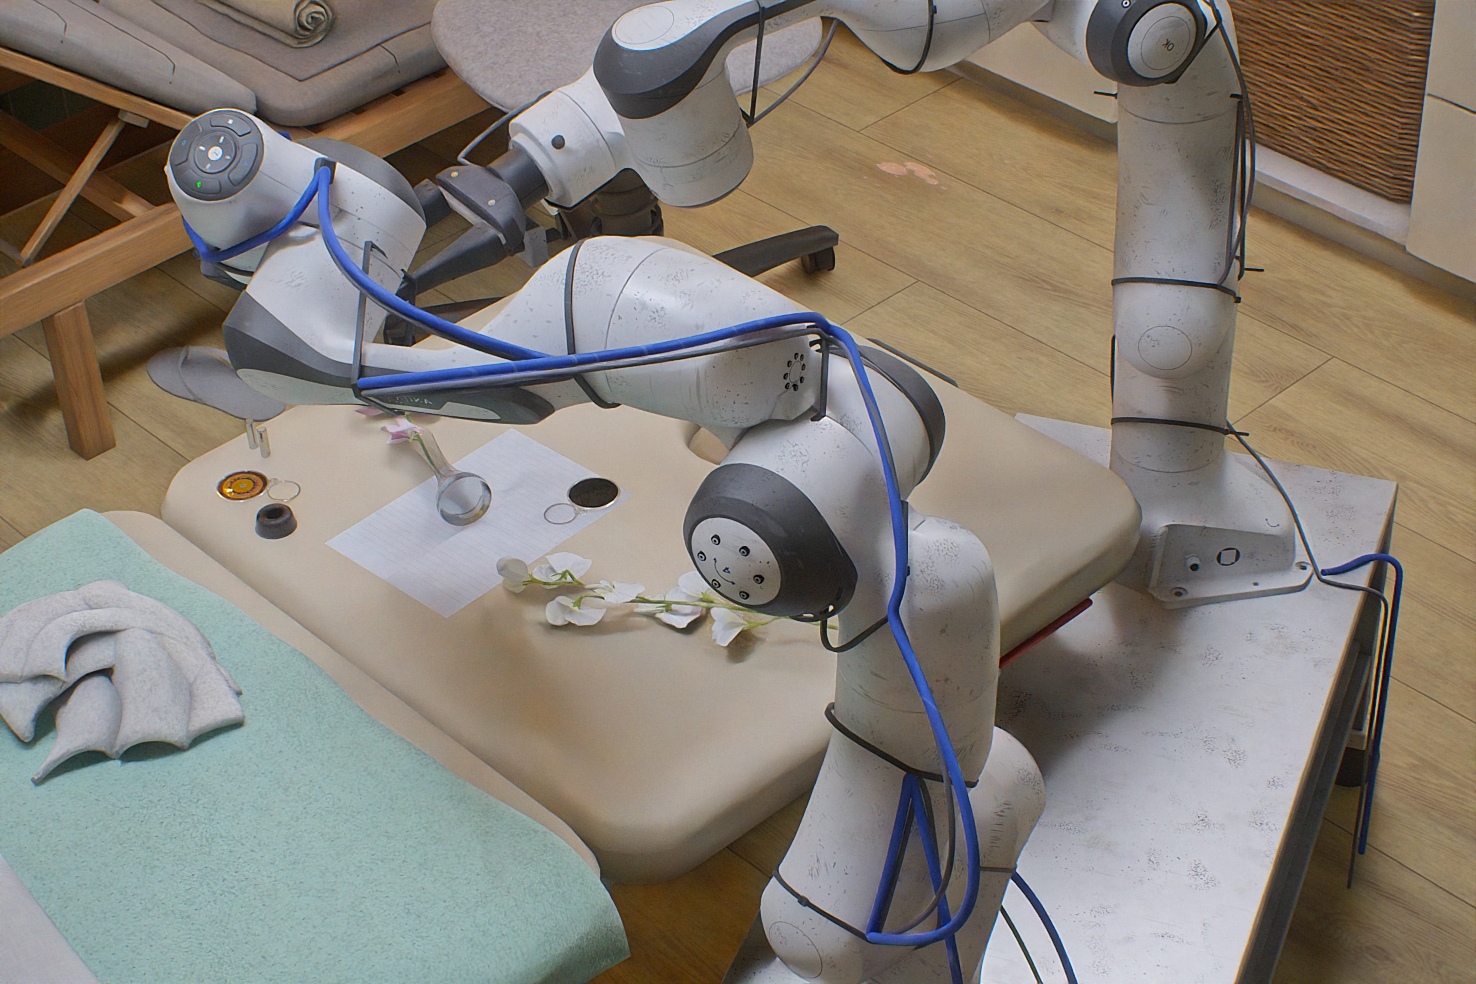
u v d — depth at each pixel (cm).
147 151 439.1
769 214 415.2
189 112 366.4
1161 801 250.5
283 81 381.0
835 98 442.7
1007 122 434.0
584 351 180.4
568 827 223.6
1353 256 398.7
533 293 182.5
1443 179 372.6
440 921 214.3
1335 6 381.7
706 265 180.1
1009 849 200.0
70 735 229.9
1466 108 365.1
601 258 181.1
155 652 232.9
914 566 179.0
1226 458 271.7
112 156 434.6
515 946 213.4
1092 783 252.8
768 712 232.9
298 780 228.2
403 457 264.5
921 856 190.2
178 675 233.7
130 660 232.3
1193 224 248.3
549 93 234.3
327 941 213.4
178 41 393.4
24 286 352.8
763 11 219.1
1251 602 272.3
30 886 219.6
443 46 345.1
